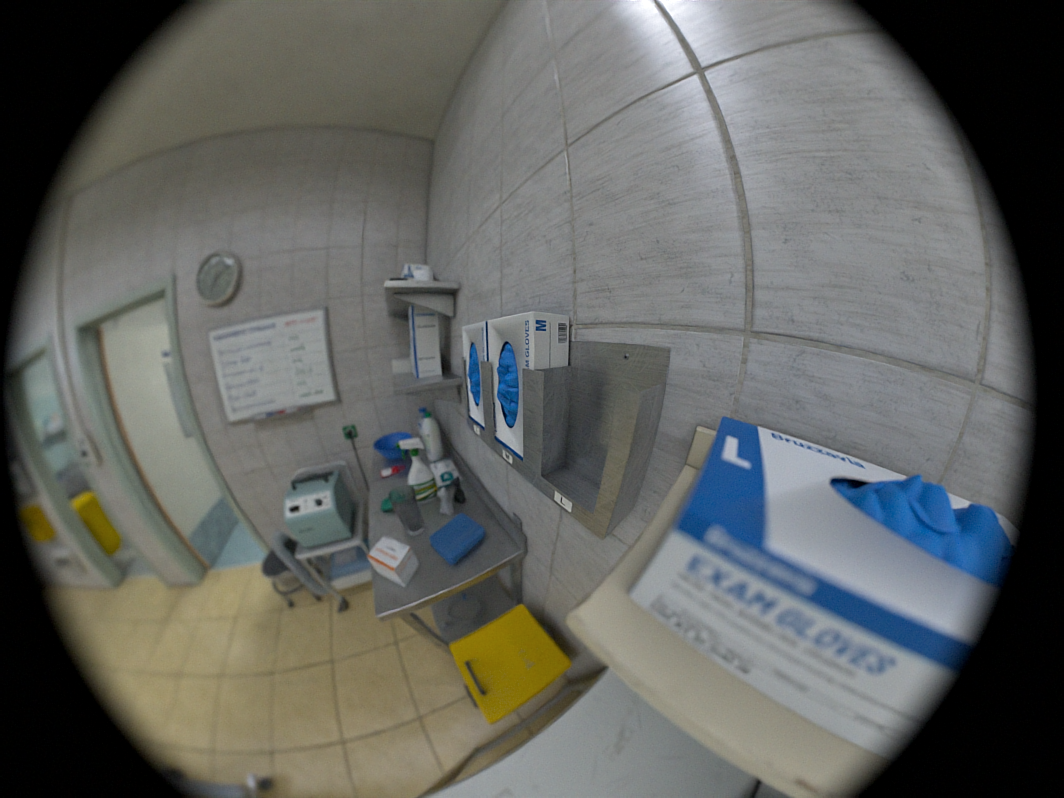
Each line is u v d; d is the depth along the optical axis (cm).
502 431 34.7
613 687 15.9
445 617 65.8
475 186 41.1
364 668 40.5
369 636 57.7
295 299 65.2
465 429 77.5
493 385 34.5
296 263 59.7
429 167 80.3
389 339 102.8
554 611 46.4
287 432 75.0
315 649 37.8
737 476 5.2
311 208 53.5
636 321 19.2
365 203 69.9
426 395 67.1
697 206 10.3
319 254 65.9
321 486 71.6
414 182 79.9
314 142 35.5
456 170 50.2
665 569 5.1
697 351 14.6
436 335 70.5
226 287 36.9
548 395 26.6
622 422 15.3
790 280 6.6
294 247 56.1
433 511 65.2
